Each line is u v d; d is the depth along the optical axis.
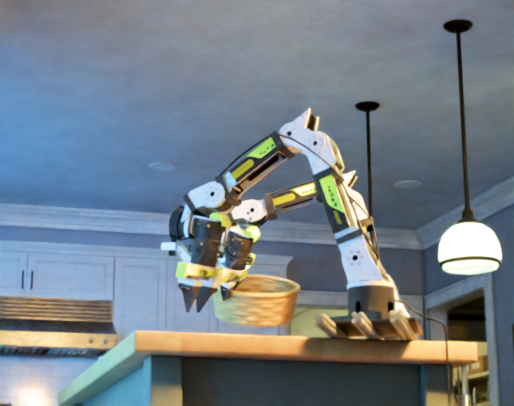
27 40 5.598
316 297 9.132
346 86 6.222
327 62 5.888
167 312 8.459
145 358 2.281
